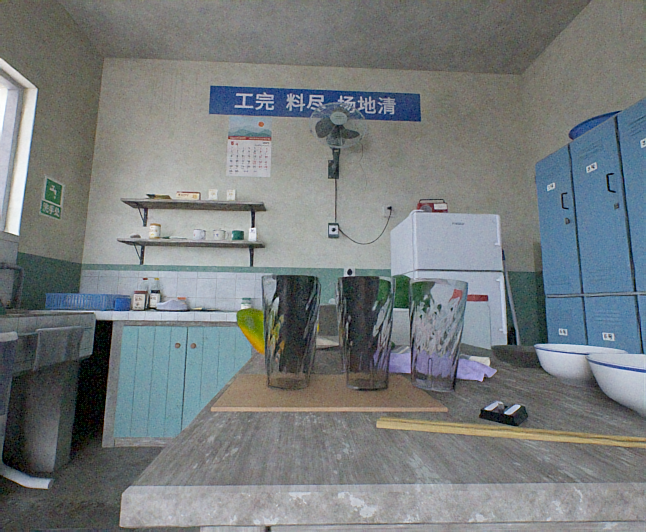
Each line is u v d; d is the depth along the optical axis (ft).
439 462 0.852
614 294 5.200
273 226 8.815
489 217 6.926
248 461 0.843
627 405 1.203
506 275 8.697
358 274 8.741
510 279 8.893
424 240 6.803
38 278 7.093
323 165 9.095
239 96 9.252
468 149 9.334
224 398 1.351
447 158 9.272
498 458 0.880
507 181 9.256
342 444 0.954
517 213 9.145
